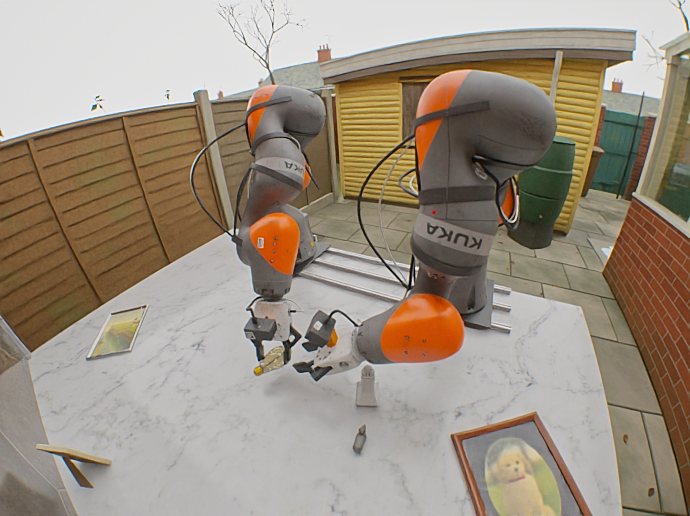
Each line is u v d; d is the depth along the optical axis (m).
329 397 0.635
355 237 3.098
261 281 0.610
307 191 3.615
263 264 0.603
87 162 1.324
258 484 0.445
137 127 1.568
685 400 0.769
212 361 0.740
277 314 0.635
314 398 0.634
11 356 0.542
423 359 0.437
